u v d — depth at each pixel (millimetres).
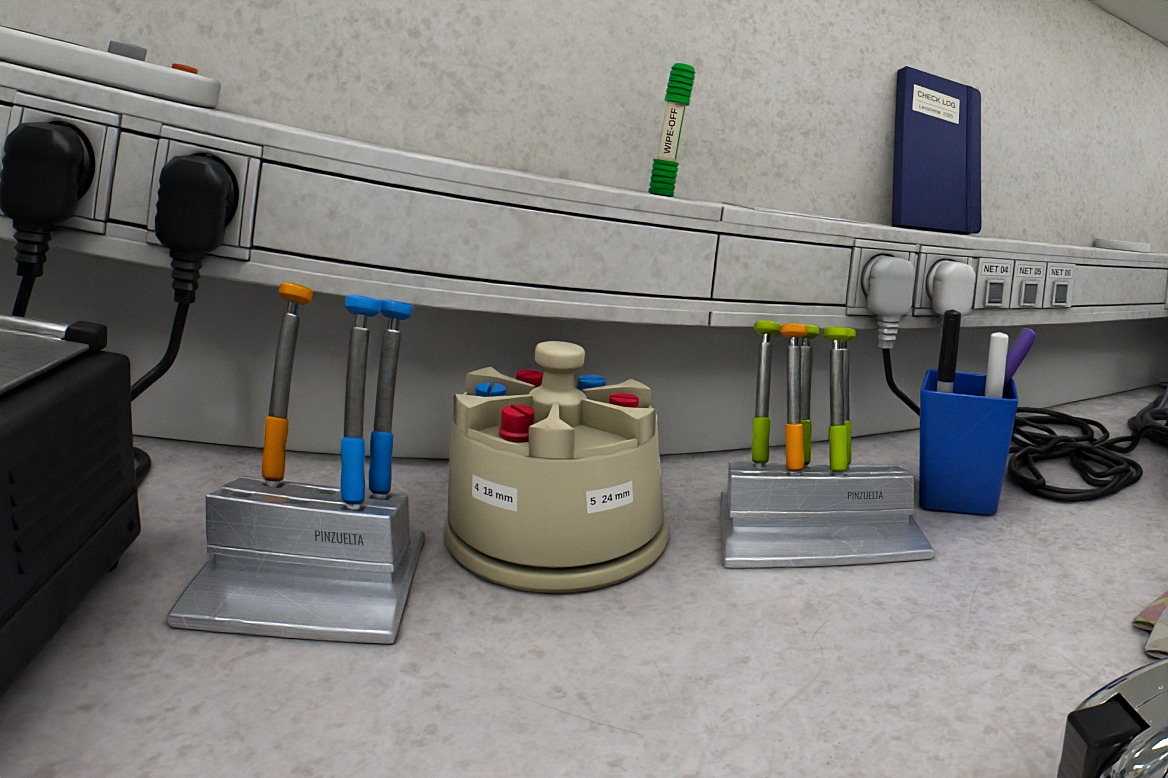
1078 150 762
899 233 486
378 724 90
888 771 159
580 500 218
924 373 566
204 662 64
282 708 72
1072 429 620
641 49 392
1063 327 718
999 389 411
